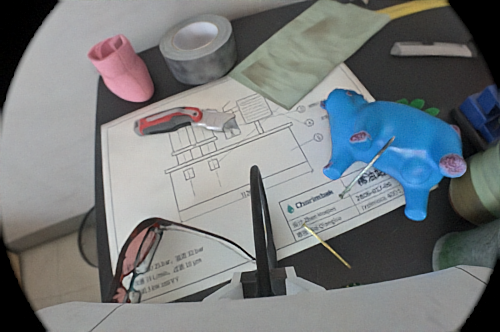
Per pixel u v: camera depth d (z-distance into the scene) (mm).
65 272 1003
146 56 426
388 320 64
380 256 238
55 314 77
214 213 278
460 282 72
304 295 87
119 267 223
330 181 279
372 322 64
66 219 949
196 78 360
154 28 425
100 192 310
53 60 393
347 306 75
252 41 406
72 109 510
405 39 373
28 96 428
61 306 84
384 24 382
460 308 58
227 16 454
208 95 361
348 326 65
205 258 257
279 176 290
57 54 387
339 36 386
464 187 215
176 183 302
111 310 85
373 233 249
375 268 234
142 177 312
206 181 298
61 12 323
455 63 340
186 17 429
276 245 255
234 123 319
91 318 78
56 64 403
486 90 234
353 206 263
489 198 186
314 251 249
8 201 686
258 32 416
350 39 371
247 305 83
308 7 436
